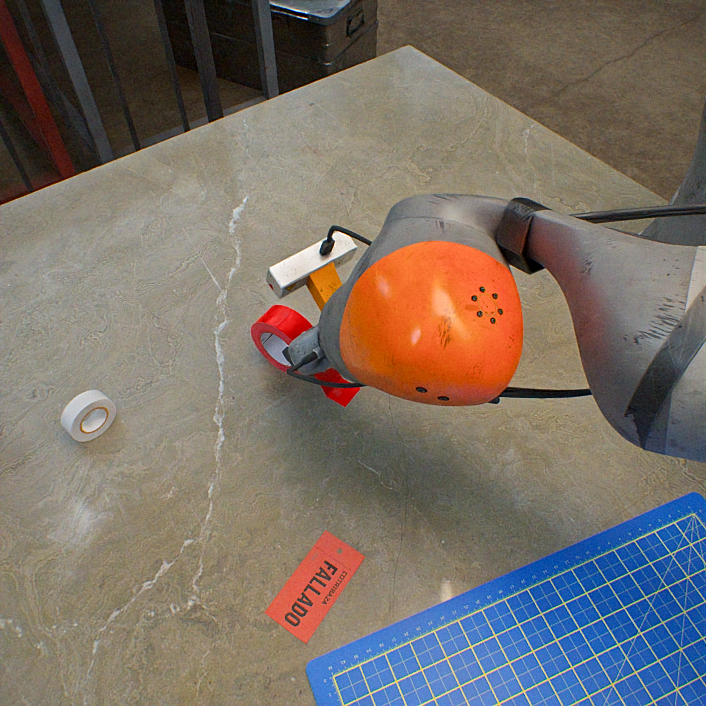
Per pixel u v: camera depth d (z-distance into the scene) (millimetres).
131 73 2603
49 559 650
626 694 571
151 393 775
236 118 1138
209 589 631
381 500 689
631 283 381
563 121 2384
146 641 602
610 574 636
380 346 439
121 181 1028
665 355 360
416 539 662
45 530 669
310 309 858
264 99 2133
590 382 417
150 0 3009
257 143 1091
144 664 590
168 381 786
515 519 675
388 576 639
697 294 361
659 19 2878
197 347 819
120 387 781
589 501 687
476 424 747
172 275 898
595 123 2375
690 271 371
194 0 1314
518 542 660
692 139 2311
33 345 821
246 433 740
